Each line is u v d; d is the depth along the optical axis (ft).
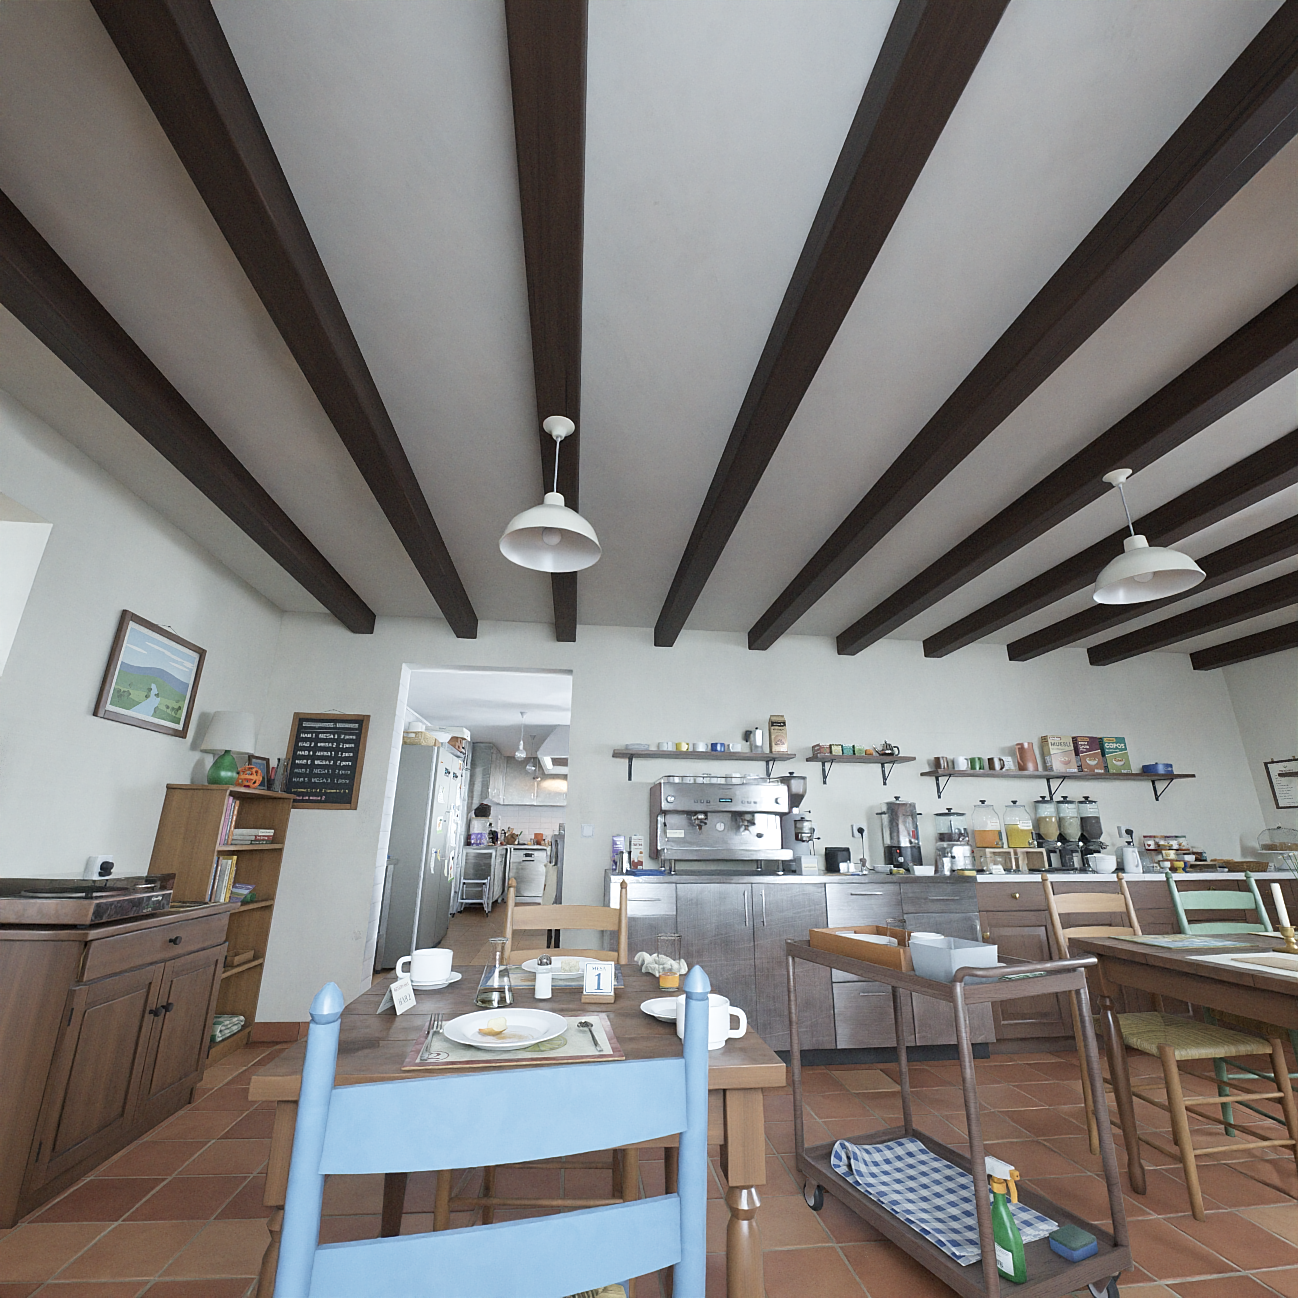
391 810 12.473
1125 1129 6.328
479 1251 1.712
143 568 8.676
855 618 12.983
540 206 4.094
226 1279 4.843
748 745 13.150
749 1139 3.053
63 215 4.565
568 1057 3.103
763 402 5.924
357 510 8.846
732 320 5.519
